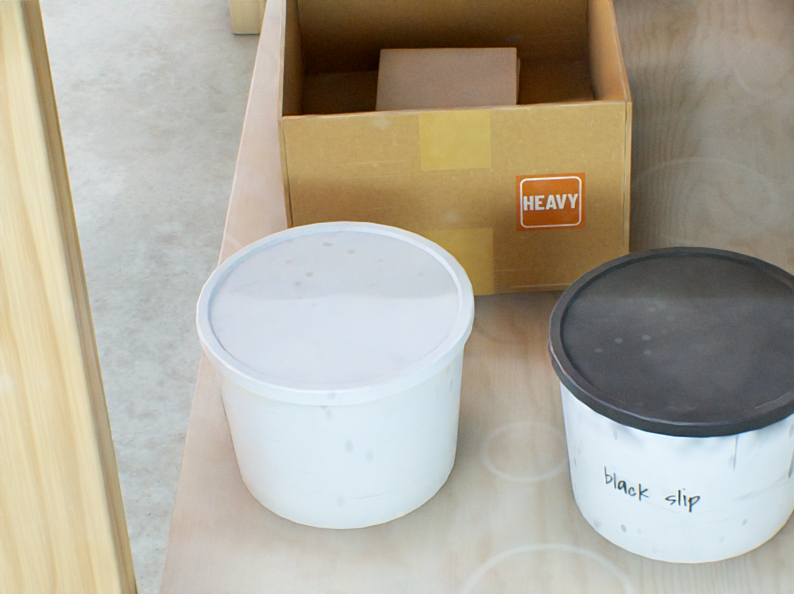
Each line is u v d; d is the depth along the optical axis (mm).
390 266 1454
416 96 1758
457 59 1798
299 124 1539
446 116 1536
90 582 1294
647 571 1407
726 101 1815
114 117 2285
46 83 1110
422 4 1824
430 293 1430
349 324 1409
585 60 1859
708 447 1338
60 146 1141
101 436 1241
